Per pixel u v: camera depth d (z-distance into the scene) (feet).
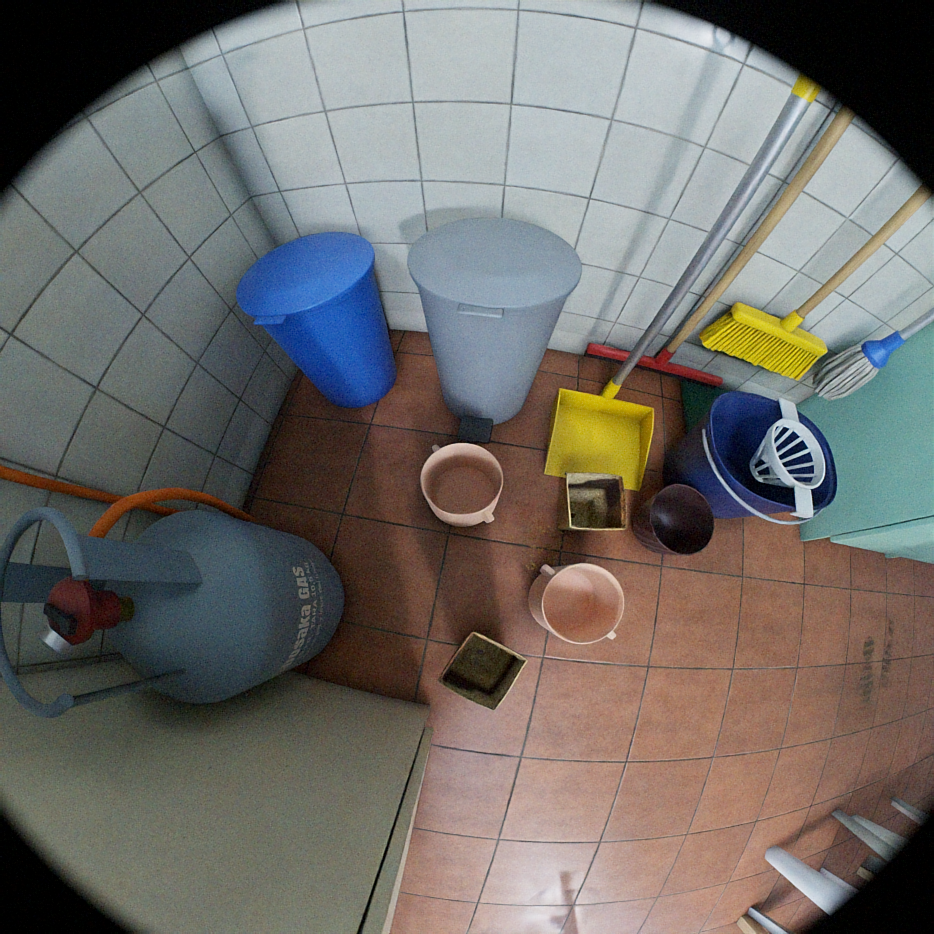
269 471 2.489
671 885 1.501
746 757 1.835
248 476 2.415
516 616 2.206
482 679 1.933
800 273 1.309
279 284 1.416
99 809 0.419
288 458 2.518
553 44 0.578
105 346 1.026
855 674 1.947
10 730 0.436
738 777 1.787
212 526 1.226
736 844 1.575
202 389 1.746
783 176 0.823
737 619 2.163
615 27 0.436
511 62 0.695
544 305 1.287
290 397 2.674
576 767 1.901
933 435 1.107
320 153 1.214
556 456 2.510
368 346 2.012
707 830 1.658
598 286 1.998
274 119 0.957
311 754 1.160
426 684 2.081
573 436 2.553
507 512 2.400
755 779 1.764
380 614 2.208
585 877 1.599
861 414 1.737
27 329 0.633
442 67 0.744
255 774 0.904
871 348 1.323
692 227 1.345
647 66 0.577
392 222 1.724
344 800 0.911
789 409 1.732
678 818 1.722
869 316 1.294
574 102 0.847
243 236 1.580
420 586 2.261
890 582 2.173
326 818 0.789
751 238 1.186
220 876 0.417
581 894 1.541
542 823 1.773
